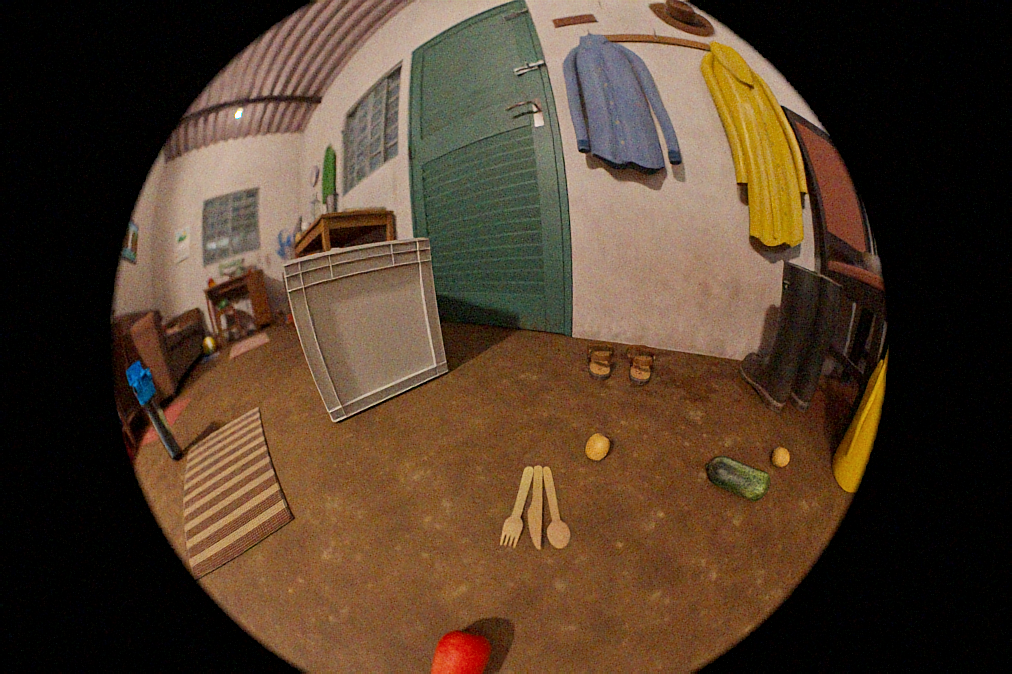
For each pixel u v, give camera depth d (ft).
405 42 2.114
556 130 2.173
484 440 1.521
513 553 0.769
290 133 5.414
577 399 1.858
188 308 3.608
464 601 0.538
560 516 0.933
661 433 1.322
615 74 1.227
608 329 2.867
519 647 0.315
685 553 0.528
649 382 1.926
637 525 0.777
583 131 1.849
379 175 4.043
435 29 1.728
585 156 2.183
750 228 1.346
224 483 0.695
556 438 1.475
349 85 3.460
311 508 0.869
